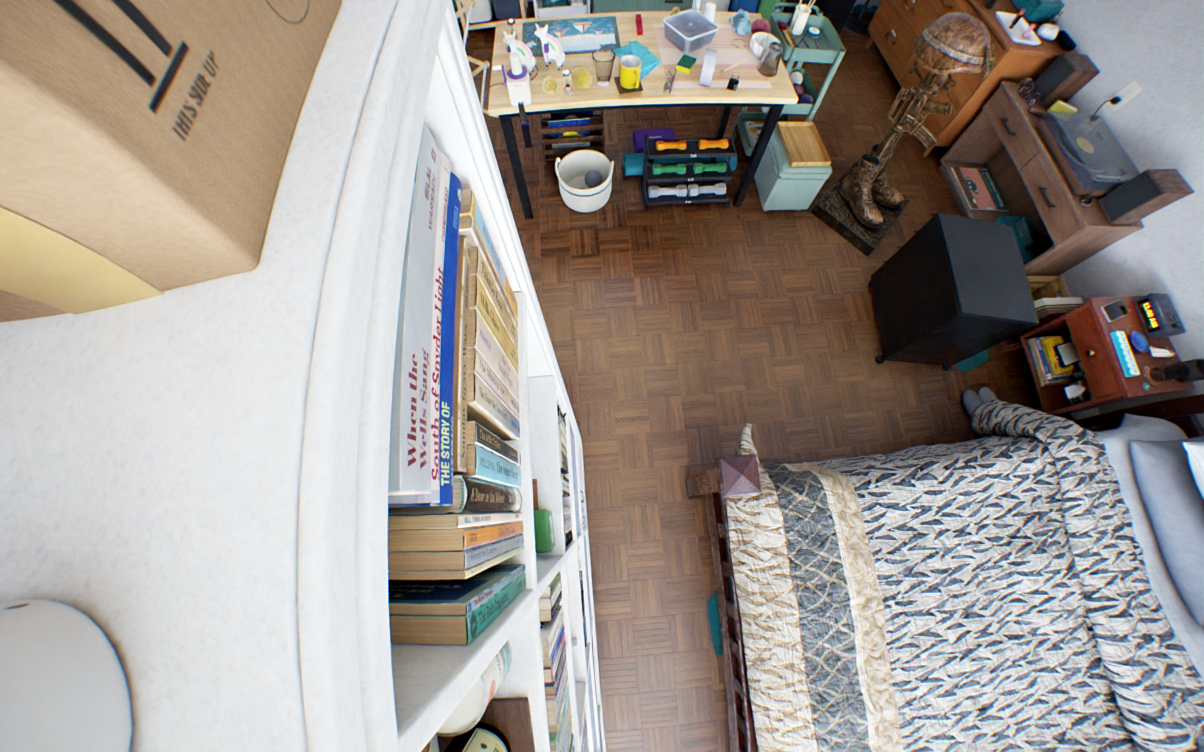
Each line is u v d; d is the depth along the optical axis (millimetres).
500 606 317
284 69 126
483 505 308
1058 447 1204
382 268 145
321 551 96
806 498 1226
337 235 122
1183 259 1388
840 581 1146
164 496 97
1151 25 1414
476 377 316
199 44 87
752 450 1340
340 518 105
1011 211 2209
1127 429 1333
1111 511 1118
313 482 100
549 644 534
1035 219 2048
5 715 65
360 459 124
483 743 337
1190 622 1093
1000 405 1534
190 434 103
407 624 238
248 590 91
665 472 1872
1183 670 980
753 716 1089
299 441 104
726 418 1944
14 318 112
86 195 74
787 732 1025
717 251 2208
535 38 1685
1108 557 1071
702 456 1893
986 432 1551
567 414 1198
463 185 350
